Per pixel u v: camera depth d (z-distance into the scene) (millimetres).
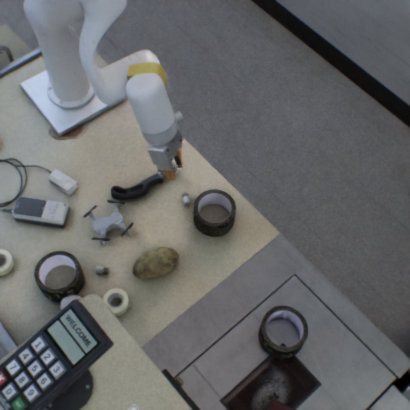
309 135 2565
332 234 2332
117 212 1340
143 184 1376
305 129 2581
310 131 2576
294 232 2331
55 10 1245
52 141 1458
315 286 1293
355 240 2322
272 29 2871
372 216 2378
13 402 800
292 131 2573
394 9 2297
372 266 2270
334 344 1231
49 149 1446
